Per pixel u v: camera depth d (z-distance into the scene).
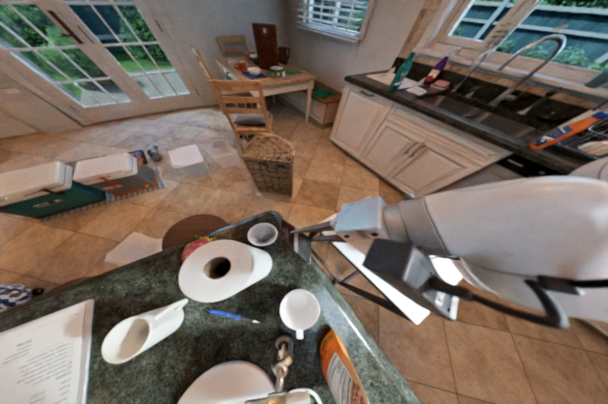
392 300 0.422
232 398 0.277
